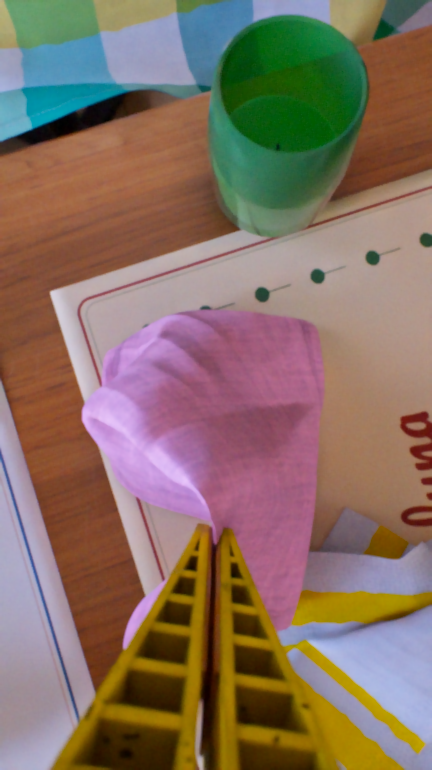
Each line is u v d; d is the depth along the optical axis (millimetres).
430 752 251
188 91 324
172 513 265
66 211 282
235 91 244
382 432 272
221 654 99
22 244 279
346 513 265
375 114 293
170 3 331
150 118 289
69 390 271
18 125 281
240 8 344
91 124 1020
